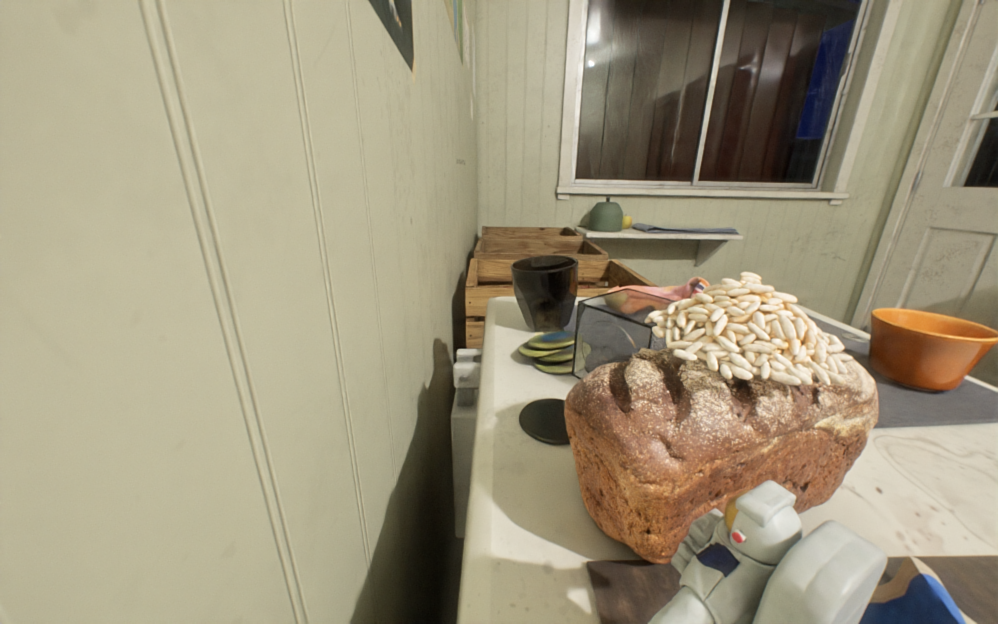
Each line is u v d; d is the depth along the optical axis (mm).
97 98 99
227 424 148
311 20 211
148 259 114
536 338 398
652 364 179
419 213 507
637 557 192
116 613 105
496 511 217
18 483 83
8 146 81
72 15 93
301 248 203
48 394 89
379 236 336
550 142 1840
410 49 444
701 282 521
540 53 1715
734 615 91
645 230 1777
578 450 201
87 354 97
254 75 162
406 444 446
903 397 334
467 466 459
